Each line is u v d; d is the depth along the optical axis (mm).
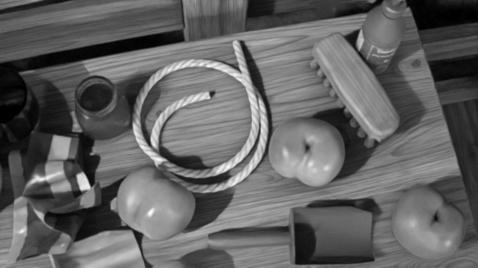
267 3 997
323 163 775
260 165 845
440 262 806
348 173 843
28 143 851
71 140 827
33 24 924
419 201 758
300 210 795
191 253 808
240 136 857
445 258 808
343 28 909
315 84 882
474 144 1706
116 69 886
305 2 1015
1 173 831
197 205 828
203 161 846
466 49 1315
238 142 855
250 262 806
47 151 820
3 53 976
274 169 844
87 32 972
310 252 803
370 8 1847
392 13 752
